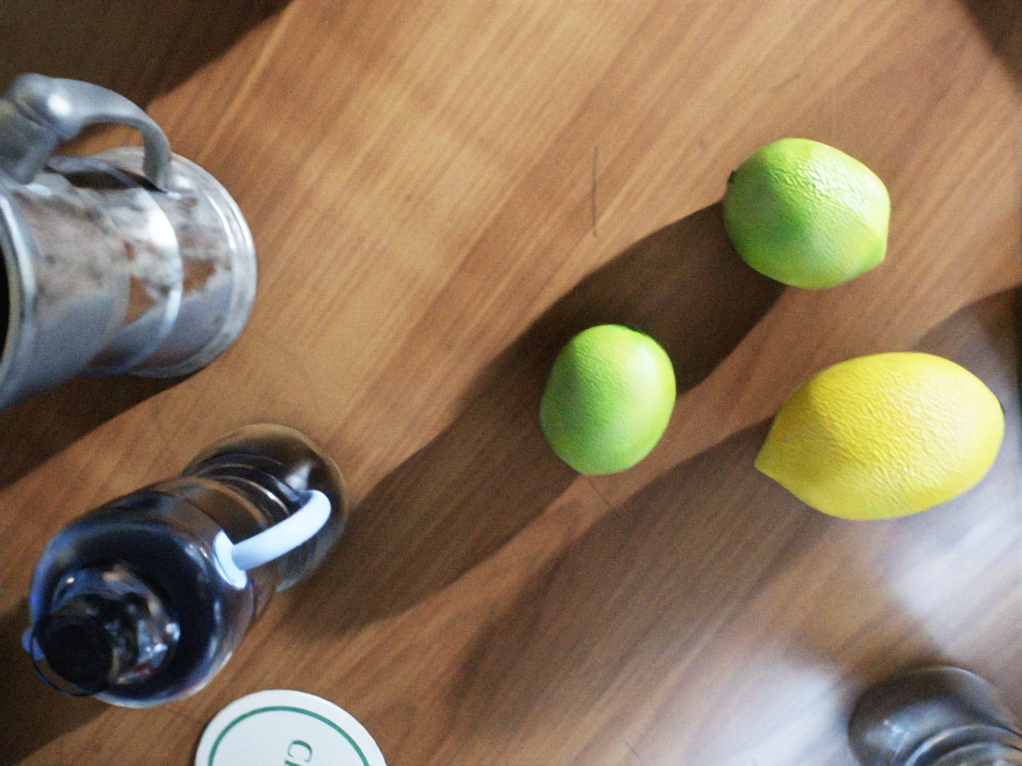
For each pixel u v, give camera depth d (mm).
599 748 366
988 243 306
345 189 328
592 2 304
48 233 225
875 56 297
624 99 309
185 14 321
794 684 349
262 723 379
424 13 311
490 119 316
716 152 310
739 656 350
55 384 253
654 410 290
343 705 375
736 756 359
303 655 372
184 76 326
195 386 352
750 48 301
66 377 255
